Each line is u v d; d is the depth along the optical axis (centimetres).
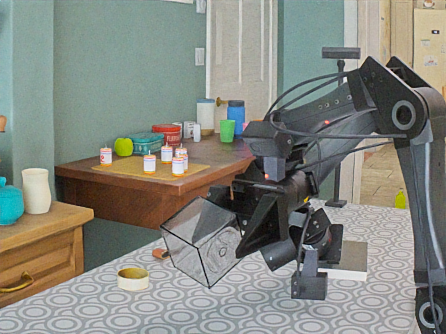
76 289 116.5
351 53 176.7
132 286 117.0
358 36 391.4
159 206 192.3
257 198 86.3
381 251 136.5
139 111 262.3
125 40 251.2
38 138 189.8
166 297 113.8
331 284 118.1
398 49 806.6
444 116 74.9
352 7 390.2
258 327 99.7
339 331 96.0
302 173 92.8
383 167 646.3
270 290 116.6
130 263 132.9
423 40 780.7
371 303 106.8
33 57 186.6
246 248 79.9
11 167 180.3
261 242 81.8
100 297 113.0
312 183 91.9
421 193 72.3
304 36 410.9
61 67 216.5
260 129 88.5
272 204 80.5
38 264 133.7
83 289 116.7
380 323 97.6
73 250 144.8
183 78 295.2
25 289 129.5
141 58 262.3
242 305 109.5
